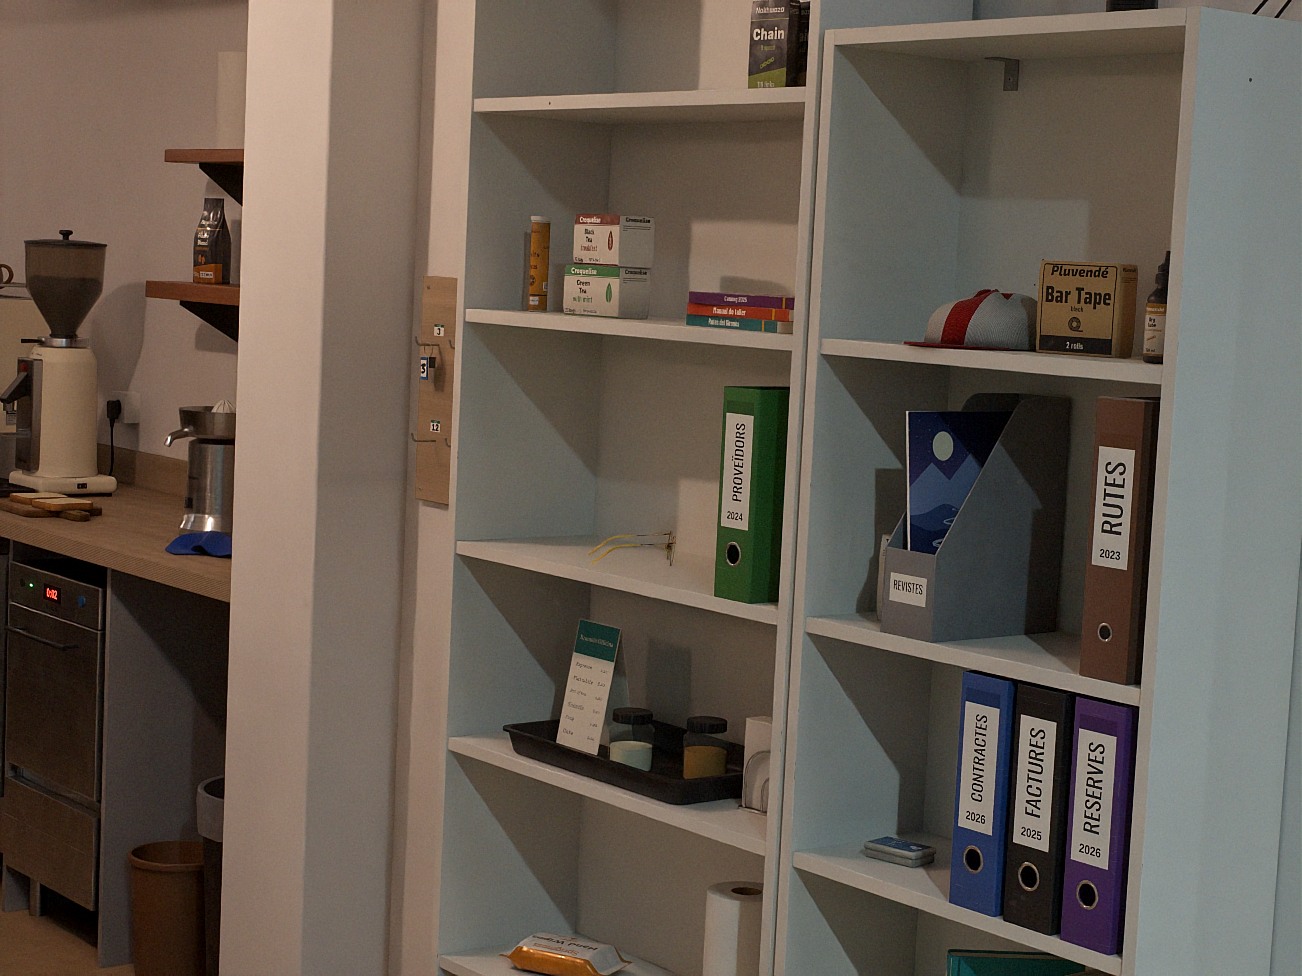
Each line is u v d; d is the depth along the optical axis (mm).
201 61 5925
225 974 4563
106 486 5927
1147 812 2682
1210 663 2724
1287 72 2698
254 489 4432
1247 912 2816
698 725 3497
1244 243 2682
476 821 3827
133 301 6241
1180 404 2643
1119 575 2708
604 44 3823
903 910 3290
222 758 5295
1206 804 2746
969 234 3202
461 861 3817
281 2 4314
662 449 3768
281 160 4327
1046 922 2805
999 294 2985
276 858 4401
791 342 3127
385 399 4332
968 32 2863
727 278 3636
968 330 2945
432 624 4324
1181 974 2750
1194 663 2706
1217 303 2664
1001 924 2861
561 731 3717
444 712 3776
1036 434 3025
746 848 3221
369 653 4368
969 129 3198
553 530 3862
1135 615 2702
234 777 4517
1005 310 2958
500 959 3800
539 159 3768
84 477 5901
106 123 6338
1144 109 2966
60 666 5257
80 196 6470
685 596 3309
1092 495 2736
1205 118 2618
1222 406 2688
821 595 3132
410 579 4377
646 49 3775
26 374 5852
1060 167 3075
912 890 2979
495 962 3783
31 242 5823
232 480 5201
